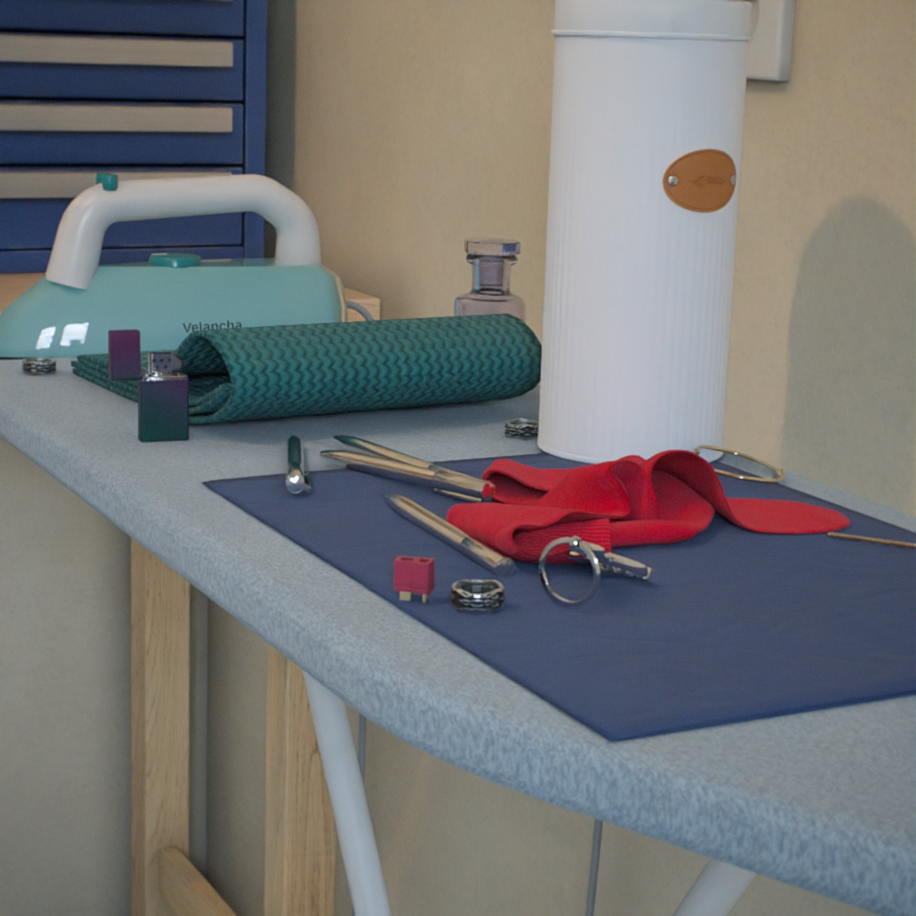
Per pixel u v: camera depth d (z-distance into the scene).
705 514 0.969
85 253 1.477
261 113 1.960
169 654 2.276
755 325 1.331
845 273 1.241
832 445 1.265
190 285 1.503
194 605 2.364
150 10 1.887
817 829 0.627
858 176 1.223
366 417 1.244
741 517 0.993
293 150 2.035
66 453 1.137
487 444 1.174
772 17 1.273
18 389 1.298
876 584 0.887
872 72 1.205
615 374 1.103
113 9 1.870
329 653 0.800
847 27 1.223
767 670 0.760
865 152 1.216
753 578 0.890
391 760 1.919
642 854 1.510
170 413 1.149
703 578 0.887
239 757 2.308
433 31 1.731
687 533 0.940
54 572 2.274
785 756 0.677
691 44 1.065
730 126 1.093
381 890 1.177
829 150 1.247
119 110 1.858
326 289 1.541
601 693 0.728
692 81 1.070
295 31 2.009
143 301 1.490
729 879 0.929
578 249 1.101
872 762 0.674
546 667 0.756
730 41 1.078
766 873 0.642
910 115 1.176
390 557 0.906
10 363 1.395
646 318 1.094
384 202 1.846
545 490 1.016
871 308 1.221
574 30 1.081
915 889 0.605
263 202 1.538
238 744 2.308
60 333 1.477
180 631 2.276
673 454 0.981
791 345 1.297
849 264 1.237
